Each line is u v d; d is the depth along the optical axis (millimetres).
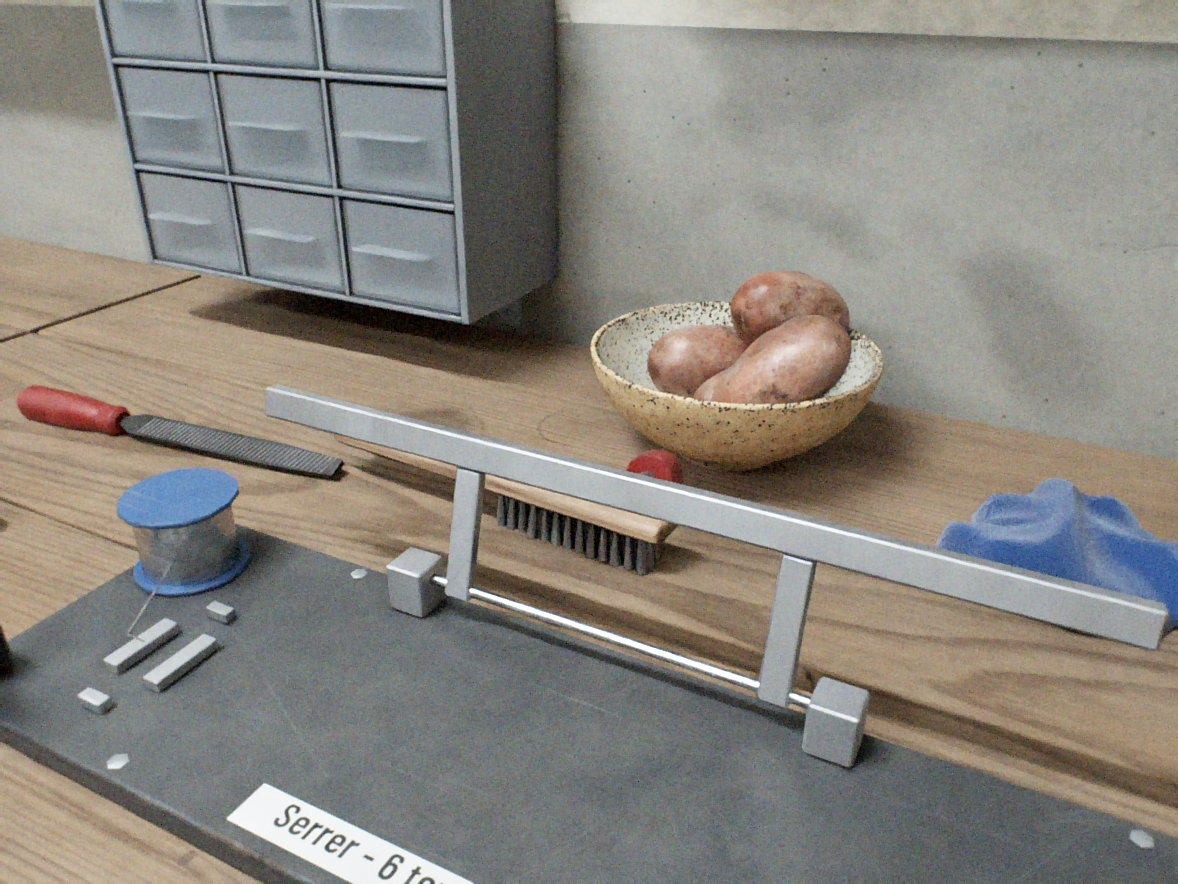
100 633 518
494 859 389
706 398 703
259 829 401
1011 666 522
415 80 748
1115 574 564
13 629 546
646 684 484
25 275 1165
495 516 661
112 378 878
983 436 778
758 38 774
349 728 455
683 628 550
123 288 1121
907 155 757
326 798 417
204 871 401
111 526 647
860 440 771
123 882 396
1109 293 730
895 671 518
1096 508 624
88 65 1141
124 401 832
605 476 466
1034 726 481
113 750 441
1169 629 548
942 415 815
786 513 432
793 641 437
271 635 518
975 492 695
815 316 646
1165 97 664
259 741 447
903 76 736
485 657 502
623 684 484
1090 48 673
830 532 420
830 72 759
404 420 517
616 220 899
